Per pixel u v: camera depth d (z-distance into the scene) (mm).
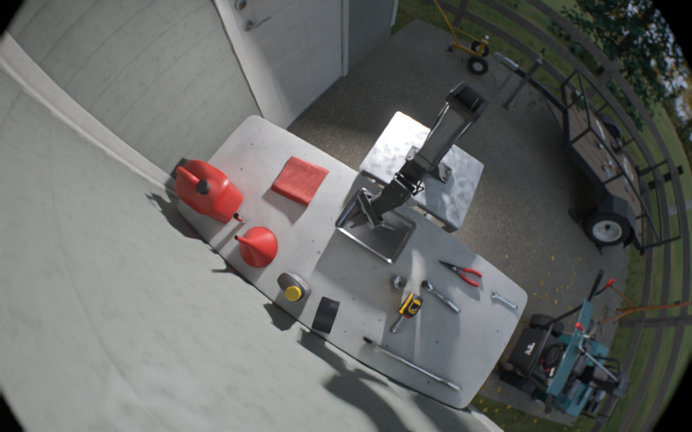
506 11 1501
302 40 1228
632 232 927
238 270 776
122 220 361
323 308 641
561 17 1010
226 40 793
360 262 780
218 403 176
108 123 535
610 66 893
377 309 735
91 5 180
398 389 576
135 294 227
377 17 1670
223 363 264
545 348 943
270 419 200
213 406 167
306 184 853
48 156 184
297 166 874
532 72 1337
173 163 986
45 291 82
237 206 821
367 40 1841
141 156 770
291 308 740
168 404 127
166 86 696
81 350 85
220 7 619
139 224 419
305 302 745
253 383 264
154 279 311
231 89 1045
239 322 432
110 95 481
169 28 521
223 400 186
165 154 912
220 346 297
